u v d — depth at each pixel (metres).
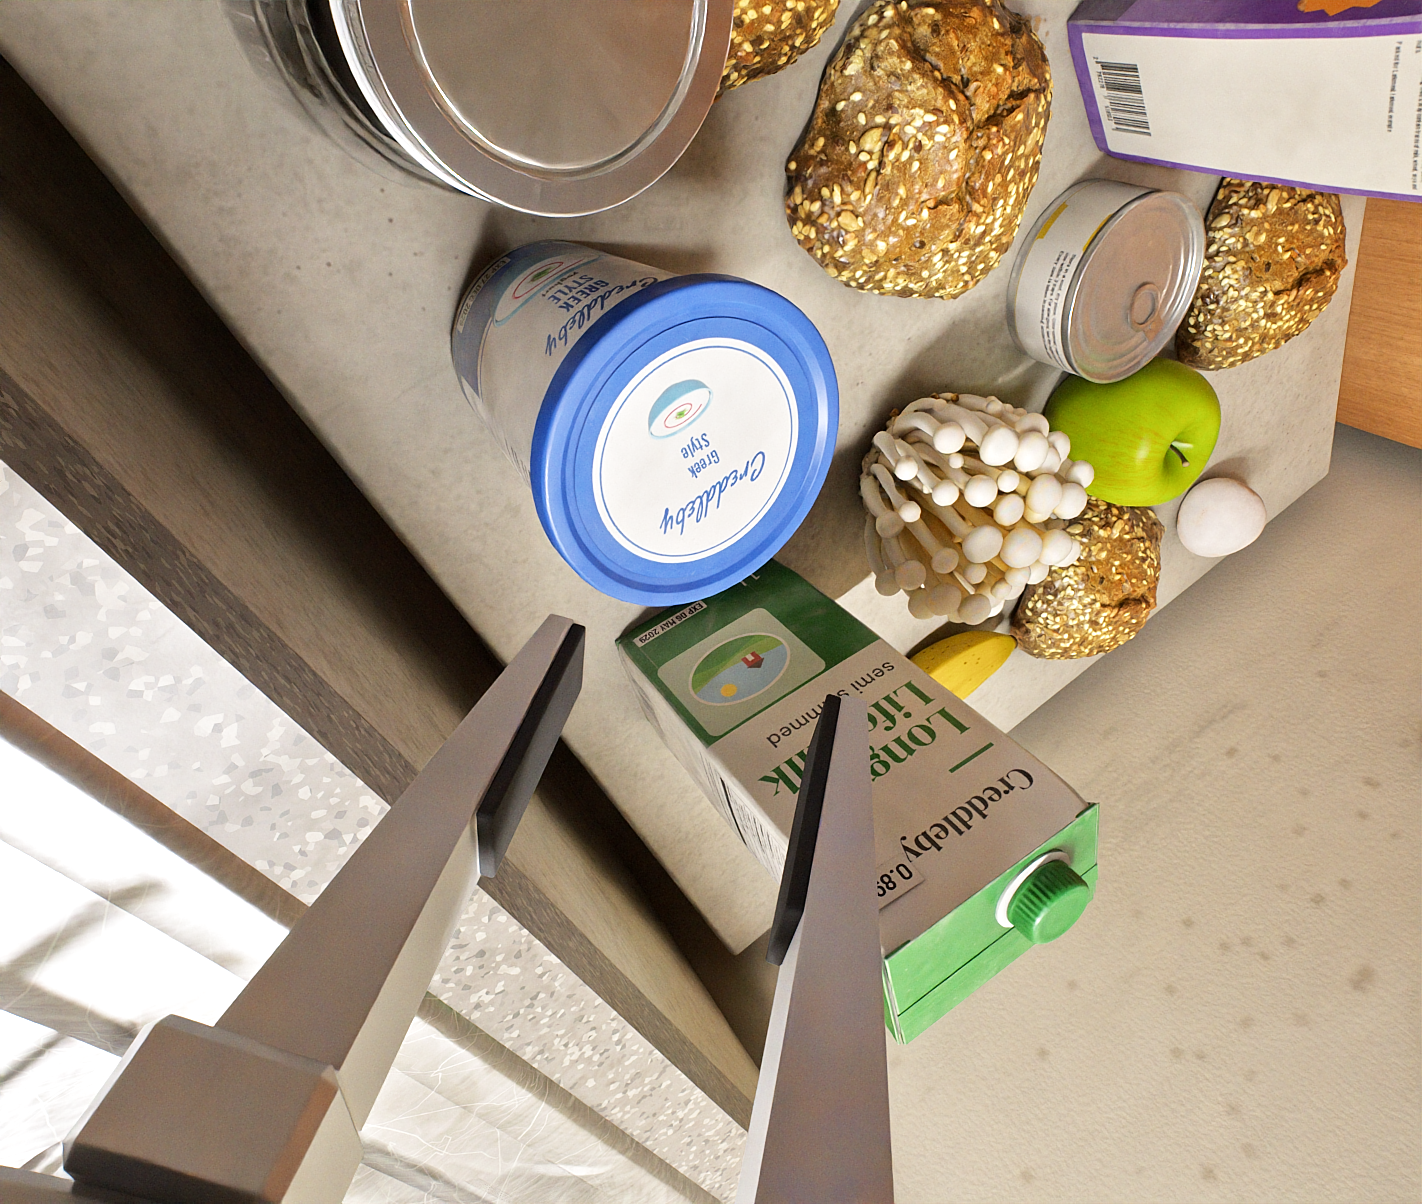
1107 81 0.398
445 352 0.329
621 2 0.178
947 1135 0.525
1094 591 0.553
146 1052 0.083
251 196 0.279
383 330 0.315
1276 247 0.486
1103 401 0.470
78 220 0.368
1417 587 0.644
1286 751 0.601
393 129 0.182
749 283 0.247
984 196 0.361
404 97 0.166
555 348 0.254
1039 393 0.498
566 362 0.237
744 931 0.602
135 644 0.153
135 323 0.322
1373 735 0.589
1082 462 0.431
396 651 0.352
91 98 0.252
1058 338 0.437
